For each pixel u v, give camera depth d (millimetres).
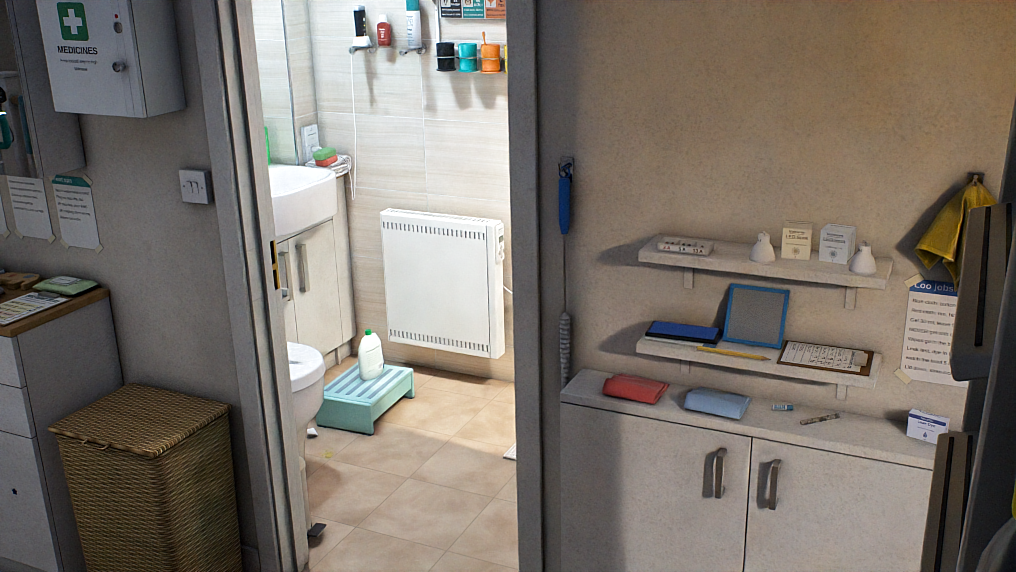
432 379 4298
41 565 2888
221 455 2796
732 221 2048
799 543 2054
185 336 2831
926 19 1781
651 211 2116
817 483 1996
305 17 4095
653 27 1993
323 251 4217
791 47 1893
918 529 1936
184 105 2562
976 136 1806
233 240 2621
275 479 2872
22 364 2667
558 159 2170
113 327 2937
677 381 2215
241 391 2782
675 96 2018
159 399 2837
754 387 2141
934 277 1913
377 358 3991
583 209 2182
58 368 2774
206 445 2732
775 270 1907
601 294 2228
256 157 2606
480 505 3352
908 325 1960
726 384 2167
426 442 3771
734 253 1986
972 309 639
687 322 2161
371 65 4063
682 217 2091
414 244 4104
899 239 1919
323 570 3030
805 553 2056
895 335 1979
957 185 1845
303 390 3319
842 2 1831
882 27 1816
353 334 4507
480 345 4120
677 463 2118
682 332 2093
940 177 1853
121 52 2407
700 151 2031
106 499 2699
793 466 2007
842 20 1841
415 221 4066
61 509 2844
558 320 2296
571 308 2272
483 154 3971
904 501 1930
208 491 2767
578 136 2134
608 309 2232
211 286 2728
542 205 2222
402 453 3696
